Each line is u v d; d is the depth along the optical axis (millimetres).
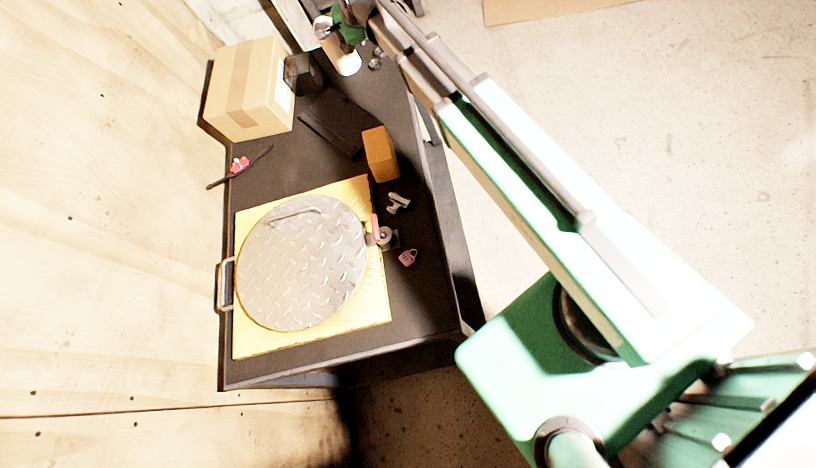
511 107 531
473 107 540
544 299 582
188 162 1032
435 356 1396
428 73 593
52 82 735
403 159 986
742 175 1573
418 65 604
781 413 616
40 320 616
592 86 1867
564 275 464
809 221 1461
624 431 501
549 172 453
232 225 1015
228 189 1166
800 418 333
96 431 650
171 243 907
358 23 803
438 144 1720
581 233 446
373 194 965
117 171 820
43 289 631
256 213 989
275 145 1088
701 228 1528
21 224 625
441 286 845
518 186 486
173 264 897
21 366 575
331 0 2112
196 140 1085
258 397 1051
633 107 1783
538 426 522
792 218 1477
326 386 1241
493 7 2173
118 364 716
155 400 766
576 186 471
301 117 1085
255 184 1050
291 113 1107
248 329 874
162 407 777
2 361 554
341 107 1068
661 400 505
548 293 584
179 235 937
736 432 354
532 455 513
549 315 572
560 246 448
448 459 1404
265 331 864
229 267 969
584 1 2065
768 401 351
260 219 980
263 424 1040
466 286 1468
